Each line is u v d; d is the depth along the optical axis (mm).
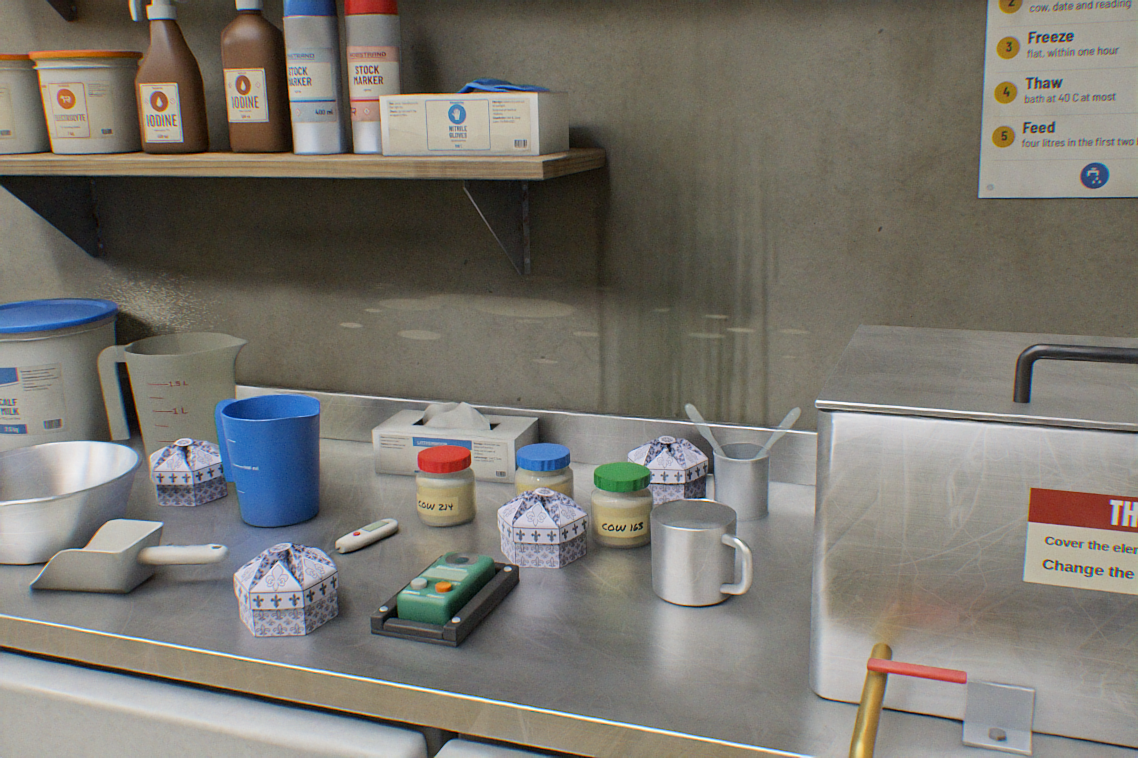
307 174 1348
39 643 1119
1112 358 833
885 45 1302
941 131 1303
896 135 1321
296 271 1645
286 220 1630
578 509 1235
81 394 1622
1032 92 1259
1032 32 1245
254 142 1471
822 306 1398
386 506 1400
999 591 868
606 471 1266
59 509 1220
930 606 890
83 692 1088
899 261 1354
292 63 1396
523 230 1506
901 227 1344
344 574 1206
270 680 1028
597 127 1441
